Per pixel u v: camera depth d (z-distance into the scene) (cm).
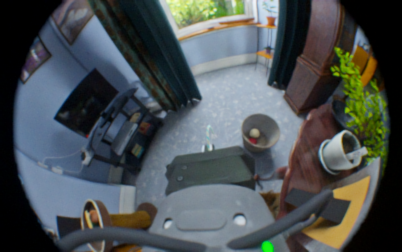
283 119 87.6
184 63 86.3
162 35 66.9
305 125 23.8
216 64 159.5
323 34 25.2
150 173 98.3
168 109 139.9
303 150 20.8
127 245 45.2
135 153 105.7
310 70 49.1
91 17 31.1
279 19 47.7
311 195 11.4
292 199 14.9
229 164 9.7
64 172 42.3
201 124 113.5
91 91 56.6
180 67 95.5
